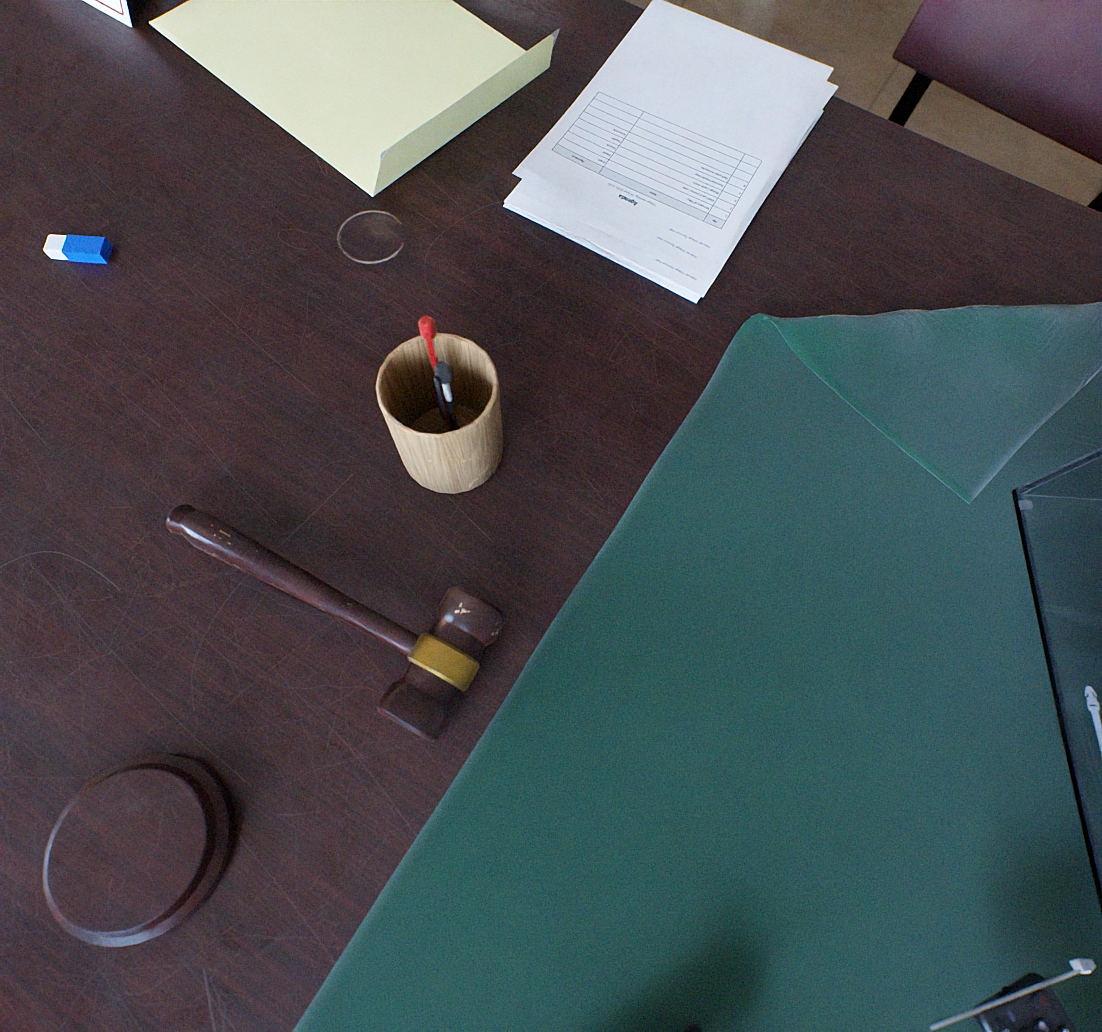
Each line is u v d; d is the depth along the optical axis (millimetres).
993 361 610
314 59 701
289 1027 418
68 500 529
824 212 666
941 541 549
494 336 599
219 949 431
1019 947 451
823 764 485
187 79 688
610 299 618
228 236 624
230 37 707
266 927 436
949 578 538
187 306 595
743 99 691
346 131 670
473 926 440
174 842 429
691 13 732
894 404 590
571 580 525
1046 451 583
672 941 442
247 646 496
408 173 660
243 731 476
